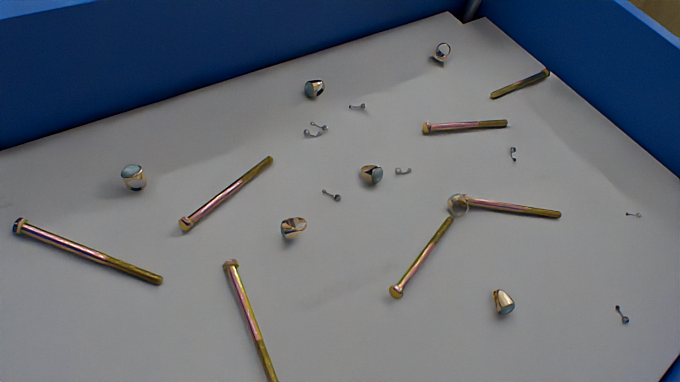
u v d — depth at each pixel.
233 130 0.691
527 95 0.906
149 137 0.650
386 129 0.767
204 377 0.507
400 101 0.811
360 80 0.814
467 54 0.929
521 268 0.686
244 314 0.544
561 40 0.943
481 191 0.746
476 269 0.666
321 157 0.704
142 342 0.511
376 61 0.851
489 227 0.712
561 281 0.691
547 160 0.822
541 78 0.946
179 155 0.646
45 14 0.523
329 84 0.790
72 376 0.478
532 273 0.686
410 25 0.933
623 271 0.730
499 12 1.003
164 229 0.585
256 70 0.779
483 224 0.712
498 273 0.671
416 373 0.566
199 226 0.598
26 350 0.480
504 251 0.695
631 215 0.800
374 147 0.741
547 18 0.946
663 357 0.664
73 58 0.576
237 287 0.556
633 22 0.855
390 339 0.581
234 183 0.631
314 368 0.540
